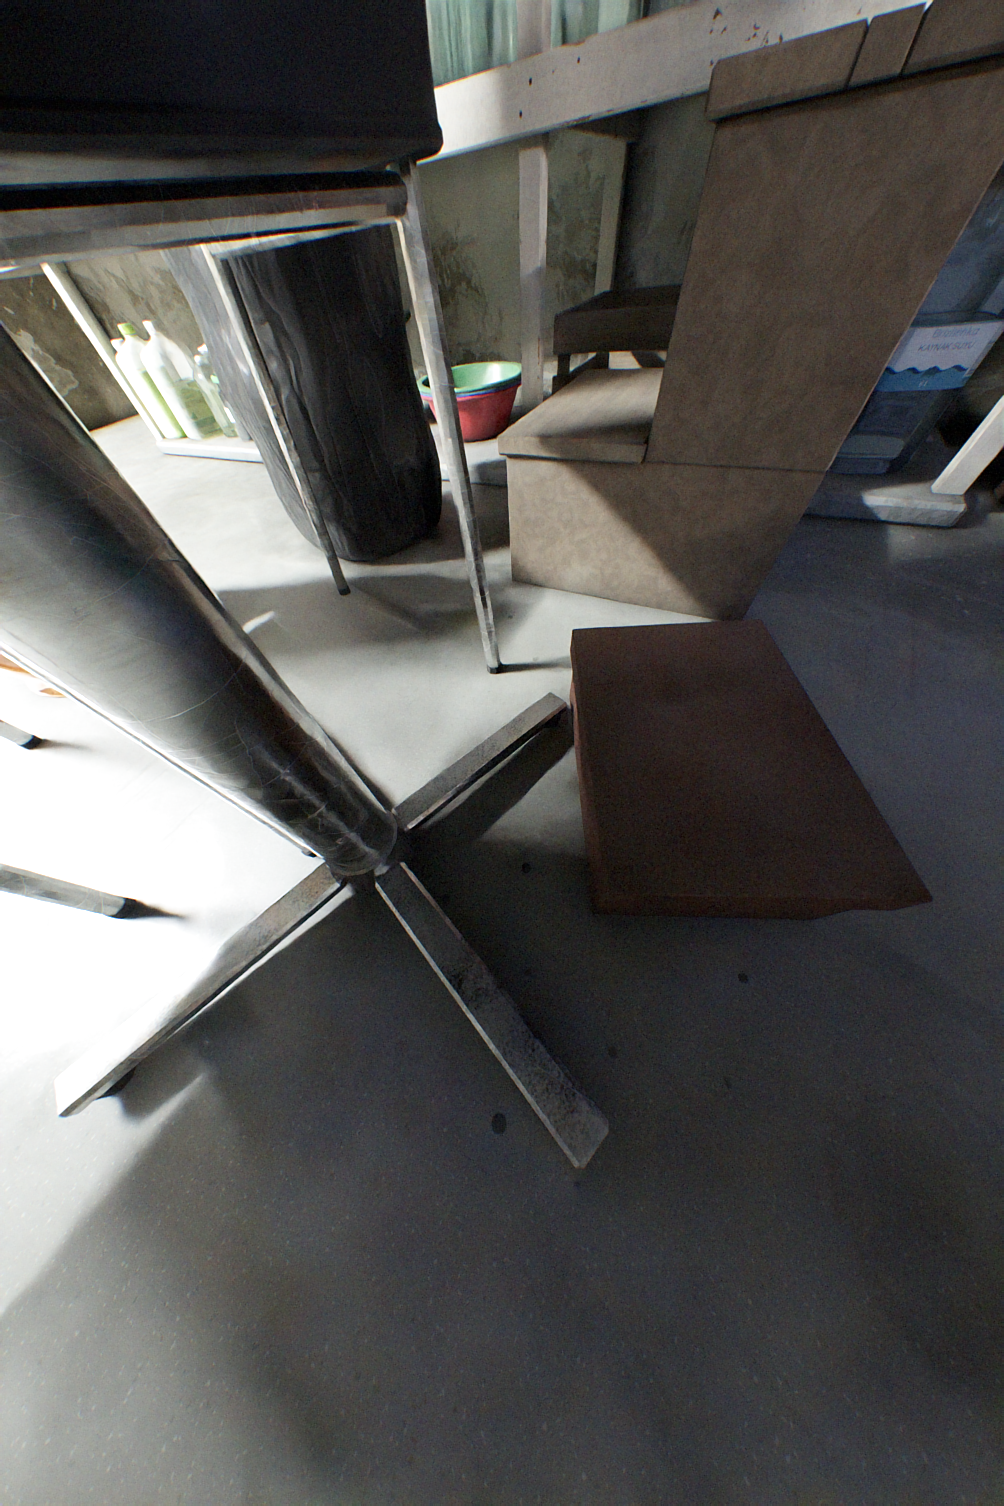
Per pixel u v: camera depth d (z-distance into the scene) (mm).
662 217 856
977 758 407
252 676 175
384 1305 234
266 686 184
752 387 382
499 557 758
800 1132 259
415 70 193
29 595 109
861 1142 254
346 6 166
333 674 595
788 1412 201
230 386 597
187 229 176
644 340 700
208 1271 249
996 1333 208
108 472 117
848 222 293
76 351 1759
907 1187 241
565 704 469
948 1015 287
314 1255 248
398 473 692
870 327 324
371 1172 268
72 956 377
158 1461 210
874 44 241
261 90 158
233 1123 291
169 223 171
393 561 791
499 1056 272
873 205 284
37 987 363
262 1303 239
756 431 404
